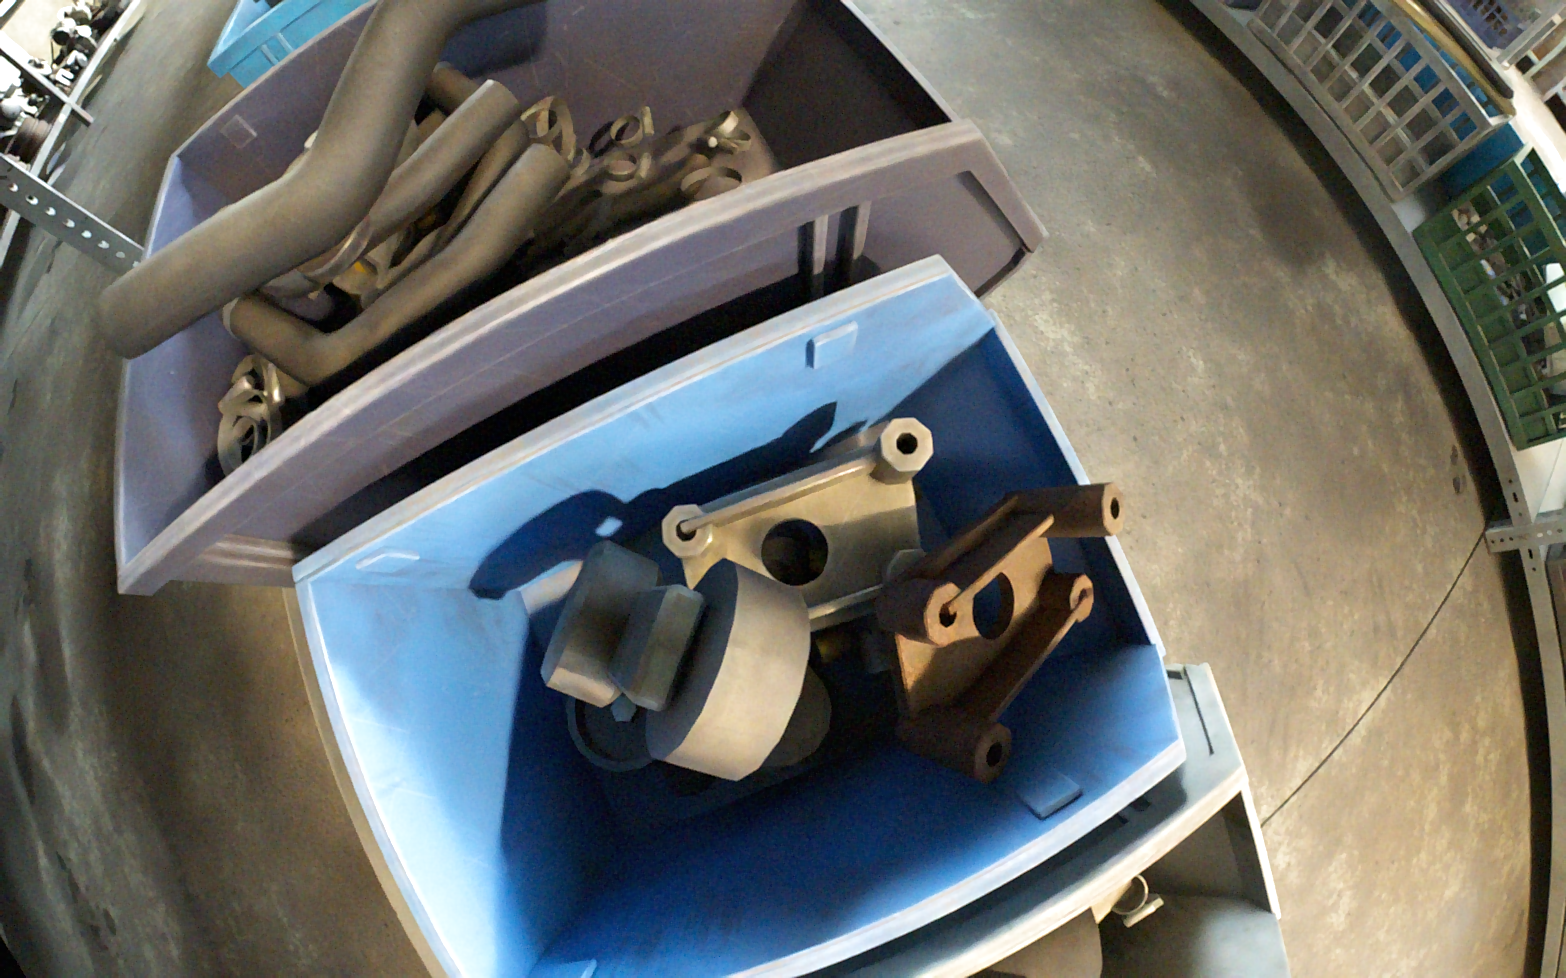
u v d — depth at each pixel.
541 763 0.265
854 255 0.208
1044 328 0.535
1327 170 0.632
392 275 0.213
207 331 0.207
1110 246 0.563
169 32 0.902
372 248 0.190
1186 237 0.572
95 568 0.444
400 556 0.179
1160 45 0.676
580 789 0.289
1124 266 0.557
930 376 0.315
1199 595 0.472
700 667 0.150
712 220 0.152
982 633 0.342
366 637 0.181
